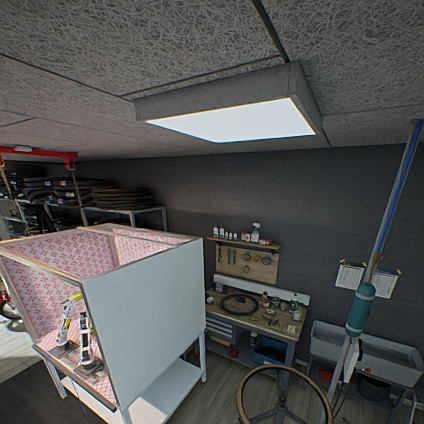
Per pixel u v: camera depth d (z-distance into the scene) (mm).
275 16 381
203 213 2752
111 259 2594
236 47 470
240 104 620
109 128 1227
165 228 3113
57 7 364
